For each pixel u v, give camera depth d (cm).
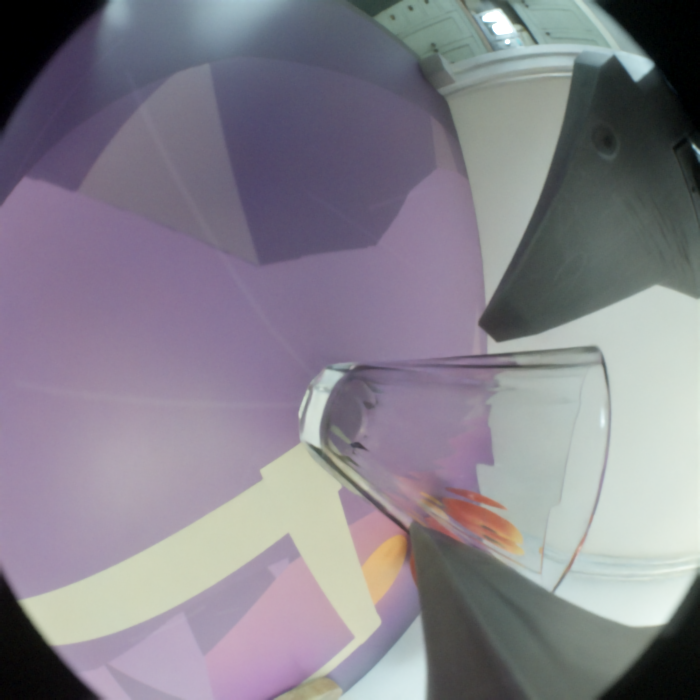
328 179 12.3
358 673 21.3
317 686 12.6
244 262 9.7
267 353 10.8
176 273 7.7
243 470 10.1
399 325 18.0
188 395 8.3
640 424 18.8
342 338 14.0
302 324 12.1
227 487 9.5
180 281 7.8
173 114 5.9
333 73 11.4
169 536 7.3
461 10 63.6
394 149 16.6
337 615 15.7
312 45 9.7
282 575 11.7
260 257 10.2
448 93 24.5
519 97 18.8
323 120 11.5
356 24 12.0
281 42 8.2
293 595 12.2
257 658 9.6
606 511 23.7
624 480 21.1
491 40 73.5
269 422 11.1
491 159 26.5
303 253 11.7
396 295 17.5
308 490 12.9
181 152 6.8
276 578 11.3
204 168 7.7
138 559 5.9
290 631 12.0
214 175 8.0
